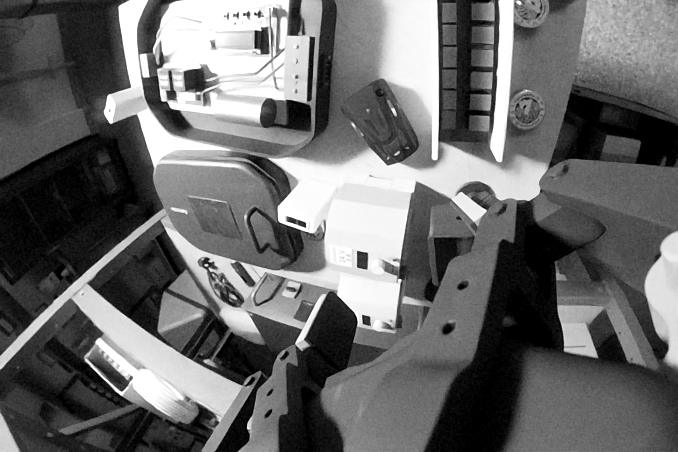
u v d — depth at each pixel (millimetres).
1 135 729
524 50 253
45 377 887
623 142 723
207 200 418
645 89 730
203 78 331
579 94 576
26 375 725
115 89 1262
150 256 1977
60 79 1127
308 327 91
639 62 690
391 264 305
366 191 334
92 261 1601
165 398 336
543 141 300
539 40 242
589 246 52
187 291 1172
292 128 358
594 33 700
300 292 621
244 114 302
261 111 301
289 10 267
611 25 663
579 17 216
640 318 1366
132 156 1553
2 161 722
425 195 377
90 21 1009
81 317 1367
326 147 369
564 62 247
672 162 583
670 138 592
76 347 1217
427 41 273
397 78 302
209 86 336
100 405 1343
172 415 328
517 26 238
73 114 1253
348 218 304
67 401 1010
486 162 332
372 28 276
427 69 289
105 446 1063
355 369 51
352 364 588
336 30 284
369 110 297
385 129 307
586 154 870
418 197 381
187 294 1155
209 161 379
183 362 345
